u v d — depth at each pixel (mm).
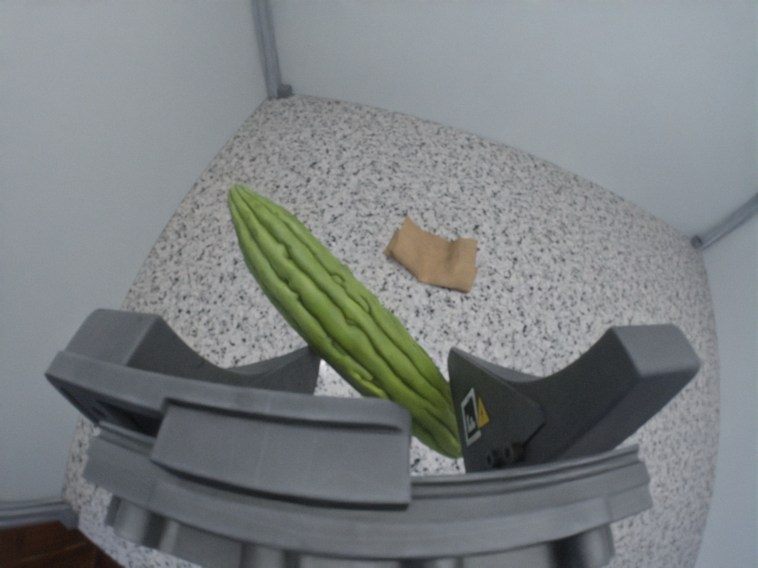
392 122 661
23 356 235
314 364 141
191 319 445
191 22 343
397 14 455
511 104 563
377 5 445
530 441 65
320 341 122
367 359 123
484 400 98
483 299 497
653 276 554
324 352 125
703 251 605
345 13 473
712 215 524
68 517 249
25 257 226
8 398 203
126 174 372
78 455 321
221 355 428
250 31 495
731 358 437
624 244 580
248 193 129
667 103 384
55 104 199
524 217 576
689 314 523
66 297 311
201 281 473
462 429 121
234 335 442
